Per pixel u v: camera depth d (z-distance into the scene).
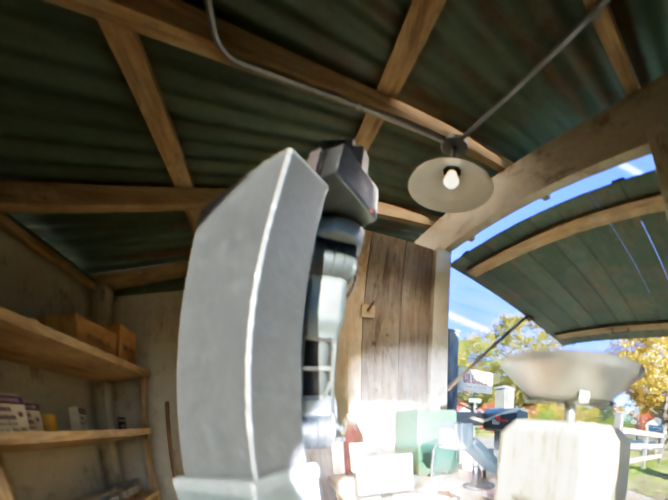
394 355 1.049
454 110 0.332
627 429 5.544
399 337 1.039
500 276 1.141
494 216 0.725
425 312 1.074
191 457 0.239
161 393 0.799
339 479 0.926
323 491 1.006
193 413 0.219
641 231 0.581
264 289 0.177
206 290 0.168
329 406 0.473
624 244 0.686
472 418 2.644
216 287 0.166
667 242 0.577
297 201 0.155
